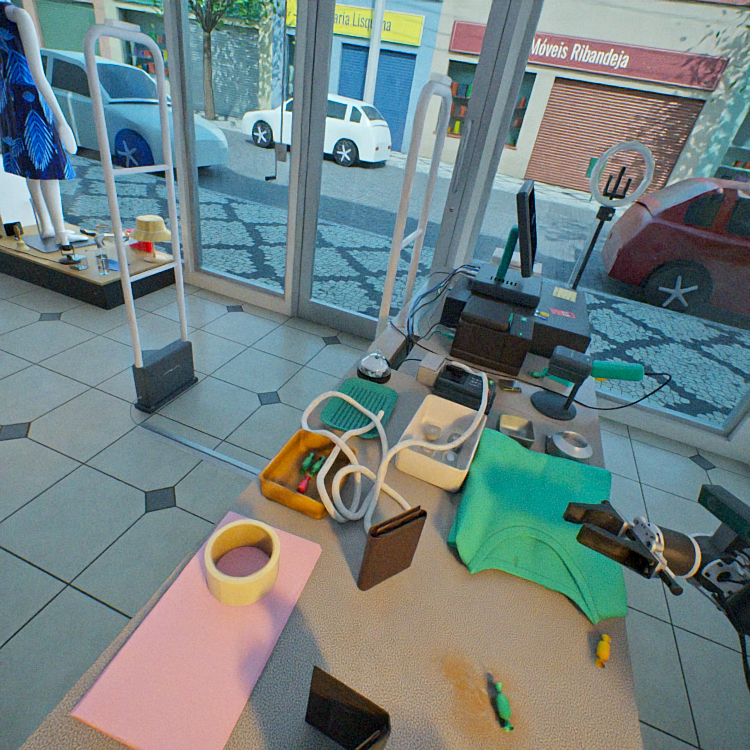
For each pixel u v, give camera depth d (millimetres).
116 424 2060
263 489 688
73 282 2920
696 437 2626
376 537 554
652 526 577
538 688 529
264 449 2072
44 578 1429
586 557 674
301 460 777
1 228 3295
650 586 1765
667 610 1686
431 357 1050
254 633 523
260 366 2652
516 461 832
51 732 427
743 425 2500
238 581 524
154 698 456
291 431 2206
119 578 1466
